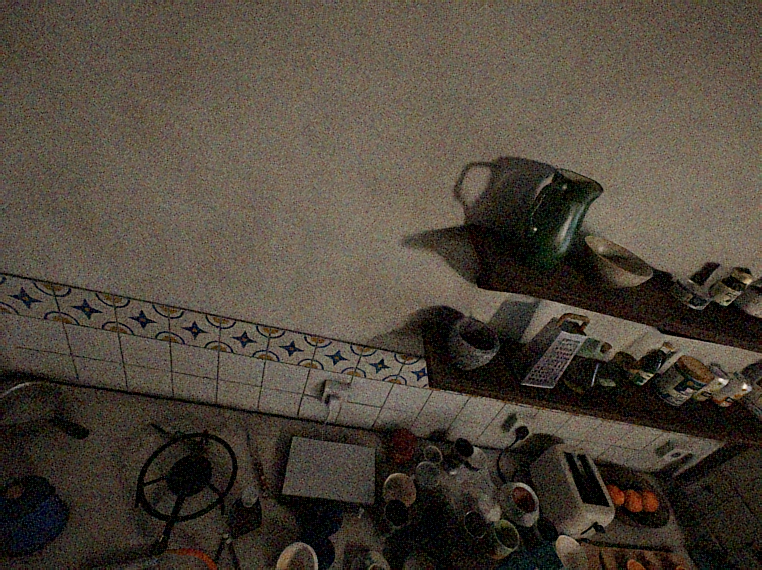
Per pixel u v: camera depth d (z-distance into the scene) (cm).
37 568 88.0
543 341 96.8
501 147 80.5
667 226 93.0
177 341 111.3
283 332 110.3
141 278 98.3
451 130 78.2
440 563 111.8
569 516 123.7
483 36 68.4
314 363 118.5
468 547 117.3
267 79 71.6
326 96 73.7
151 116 75.0
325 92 73.3
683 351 121.0
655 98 75.4
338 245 94.0
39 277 97.4
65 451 106.5
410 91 73.6
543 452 154.9
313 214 88.8
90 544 93.3
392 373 122.4
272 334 110.6
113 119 75.2
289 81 71.9
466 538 114.1
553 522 128.9
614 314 80.5
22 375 119.4
